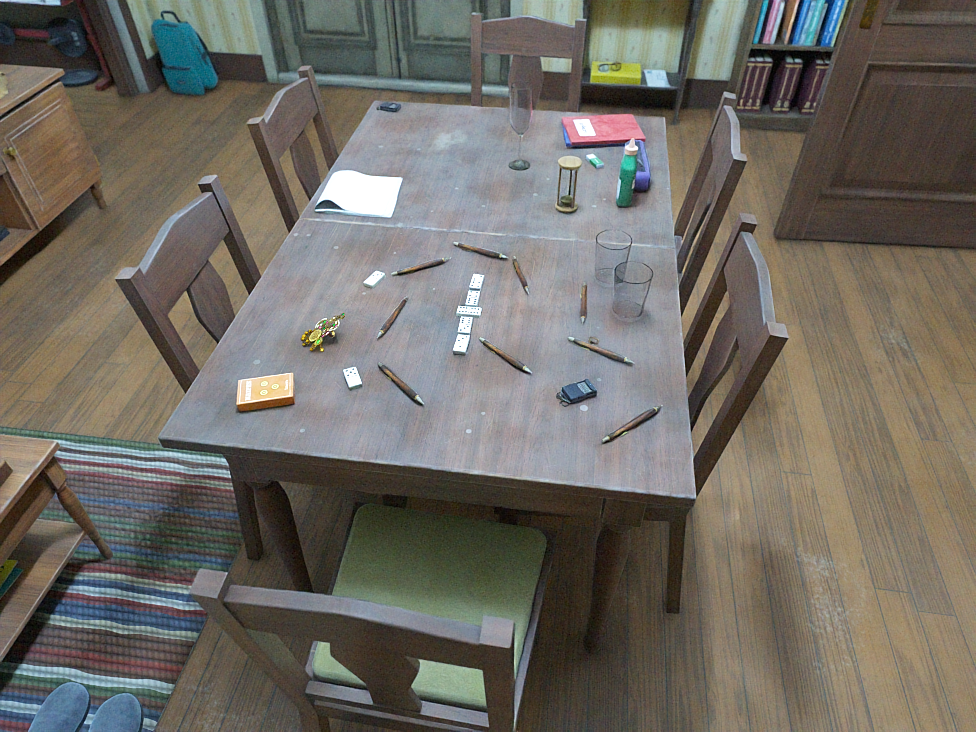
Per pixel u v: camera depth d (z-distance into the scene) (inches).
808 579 71.68
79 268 110.86
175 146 141.27
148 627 67.77
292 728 61.29
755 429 86.42
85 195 127.15
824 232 115.27
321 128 79.41
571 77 90.71
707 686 63.89
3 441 62.27
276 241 116.58
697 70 149.67
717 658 65.75
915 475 81.35
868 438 85.40
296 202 125.69
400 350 52.59
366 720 46.21
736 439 85.24
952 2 91.07
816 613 69.03
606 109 154.54
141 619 68.36
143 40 156.35
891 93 99.34
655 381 50.20
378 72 161.49
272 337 53.66
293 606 30.88
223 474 81.10
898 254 113.80
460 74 159.12
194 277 55.40
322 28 156.54
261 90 161.72
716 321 101.54
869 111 101.35
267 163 68.35
